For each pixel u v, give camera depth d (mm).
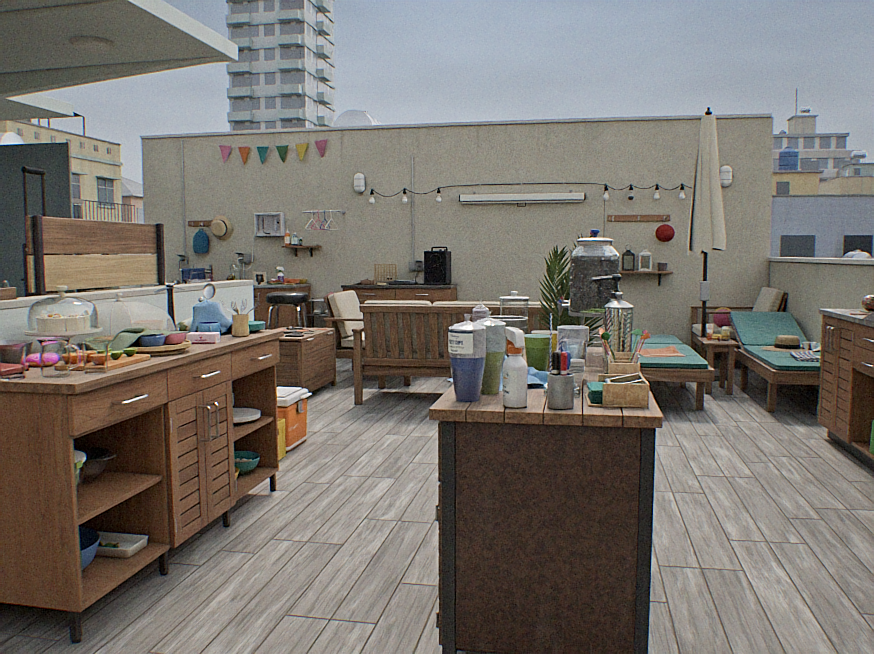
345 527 3140
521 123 8227
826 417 4463
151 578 2627
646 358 5485
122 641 2187
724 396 5977
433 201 8501
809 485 3652
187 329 3479
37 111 7445
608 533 1853
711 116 6669
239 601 2457
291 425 4362
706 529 3086
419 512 3324
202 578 2633
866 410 4035
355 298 7179
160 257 3844
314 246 8644
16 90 6430
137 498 2646
